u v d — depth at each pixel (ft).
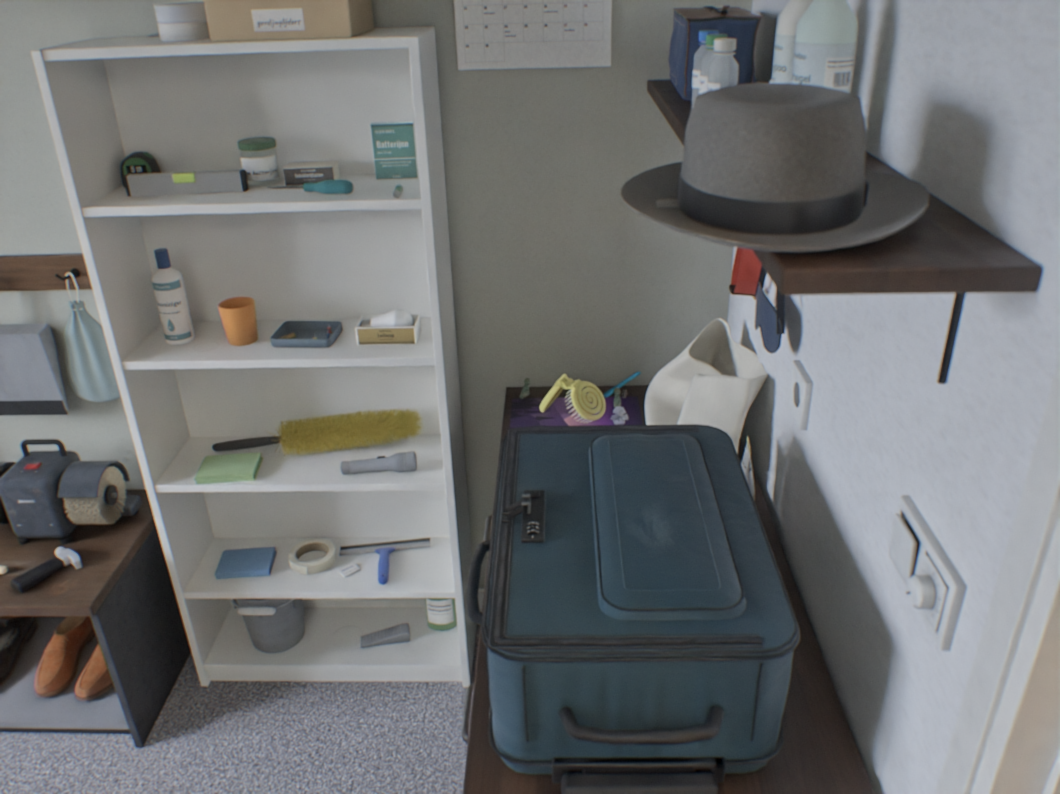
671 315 6.382
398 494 7.080
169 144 5.818
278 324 6.306
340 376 6.597
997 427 2.446
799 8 3.353
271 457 6.554
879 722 3.386
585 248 6.162
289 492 7.093
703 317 6.384
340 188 5.362
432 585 6.706
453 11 5.465
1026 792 2.471
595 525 3.697
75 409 6.848
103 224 5.570
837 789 3.331
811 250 2.241
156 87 5.649
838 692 3.896
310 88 5.637
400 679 7.133
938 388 2.832
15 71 5.674
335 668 7.021
